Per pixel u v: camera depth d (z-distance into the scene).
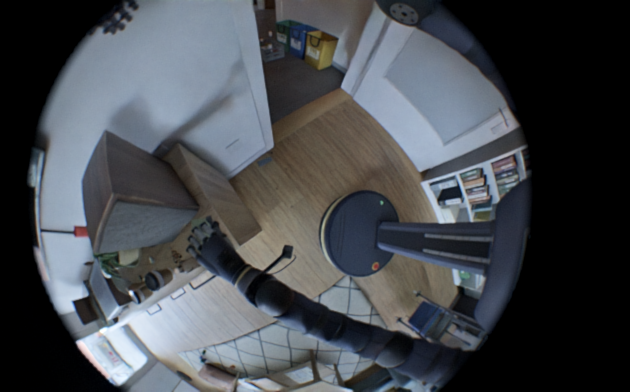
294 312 0.197
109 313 0.226
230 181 1.061
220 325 0.888
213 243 0.265
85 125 0.115
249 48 0.303
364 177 1.039
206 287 0.945
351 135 1.093
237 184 1.056
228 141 0.704
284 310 0.205
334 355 0.789
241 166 1.023
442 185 0.767
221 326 0.886
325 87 1.179
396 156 1.059
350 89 1.103
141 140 0.330
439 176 0.783
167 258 0.389
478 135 0.285
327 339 0.166
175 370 0.694
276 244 0.988
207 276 0.960
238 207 0.706
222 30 0.208
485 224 0.119
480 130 0.251
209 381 0.608
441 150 0.674
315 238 0.987
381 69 0.667
